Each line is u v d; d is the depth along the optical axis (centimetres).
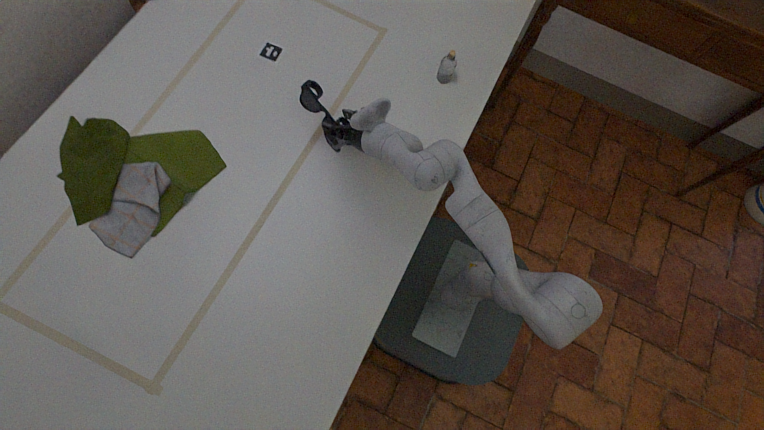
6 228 90.7
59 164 96.1
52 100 115.8
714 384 169.9
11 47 100.4
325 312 91.9
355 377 156.5
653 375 168.4
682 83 180.5
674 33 130.7
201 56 108.7
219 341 87.9
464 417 156.3
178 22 111.2
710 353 173.7
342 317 92.0
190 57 108.3
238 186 98.8
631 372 167.8
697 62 135.3
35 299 86.9
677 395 167.0
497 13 123.5
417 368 157.4
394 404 155.0
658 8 126.5
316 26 115.4
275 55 111.1
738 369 172.8
